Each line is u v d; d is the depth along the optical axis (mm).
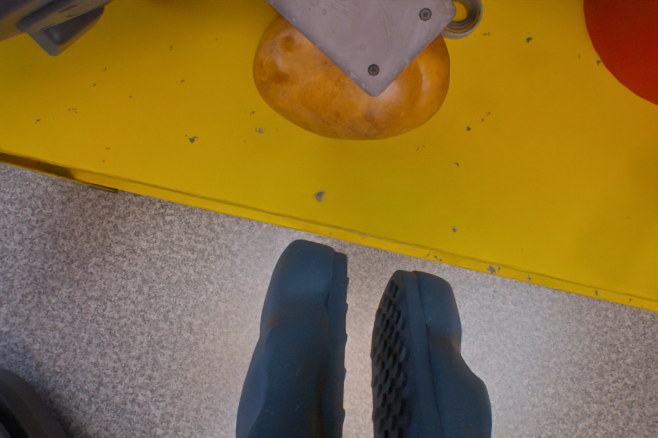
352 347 820
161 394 809
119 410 806
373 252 830
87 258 820
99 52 315
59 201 825
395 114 258
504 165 316
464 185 315
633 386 825
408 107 257
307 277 104
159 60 316
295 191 312
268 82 272
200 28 317
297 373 82
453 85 319
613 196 316
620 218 315
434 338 100
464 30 314
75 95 313
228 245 826
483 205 314
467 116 318
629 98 320
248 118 315
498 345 825
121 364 811
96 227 823
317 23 191
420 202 314
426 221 313
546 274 313
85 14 198
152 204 828
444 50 262
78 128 312
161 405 808
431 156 315
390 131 266
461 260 692
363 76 198
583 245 314
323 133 279
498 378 822
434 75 256
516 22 322
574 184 316
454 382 90
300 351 86
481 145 317
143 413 807
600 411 822
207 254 824
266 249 827
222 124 314
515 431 817
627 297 694
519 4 323
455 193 314
